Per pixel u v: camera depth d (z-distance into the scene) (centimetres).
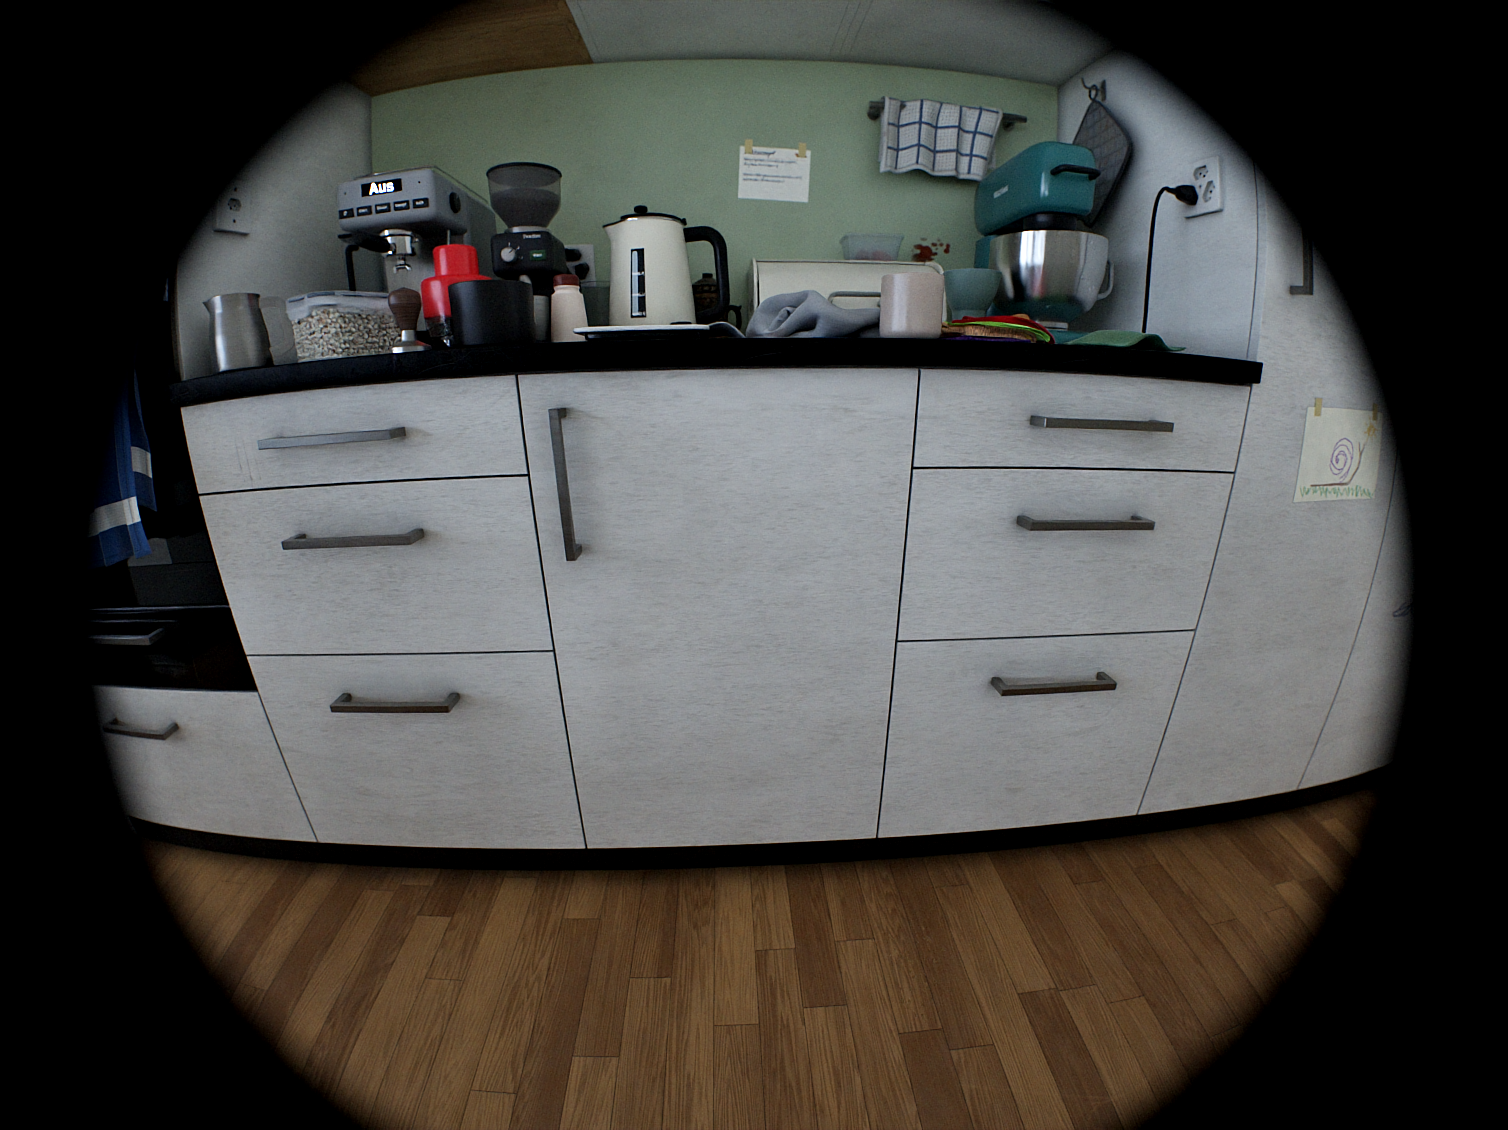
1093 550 80.6
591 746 88.8
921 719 89.6
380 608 79.1
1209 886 94.9
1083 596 83.2
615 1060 72.5
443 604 79.3
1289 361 71.3
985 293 86.9
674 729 88.3
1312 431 75.0
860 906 97.1
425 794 91.1
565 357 66.8
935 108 104.8
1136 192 90.8
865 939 90.9
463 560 77.1
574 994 81.7
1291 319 69.0
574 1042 74.7
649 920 94.8
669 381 70.1
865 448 74.1
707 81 106.7
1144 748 94.4
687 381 70.2
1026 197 88.4
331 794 90.7
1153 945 85.2
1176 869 99.6
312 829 93.6
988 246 105.9
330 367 65.5
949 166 109.4
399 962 84.6
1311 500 79.0
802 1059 72.9
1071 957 85.1
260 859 101.9
